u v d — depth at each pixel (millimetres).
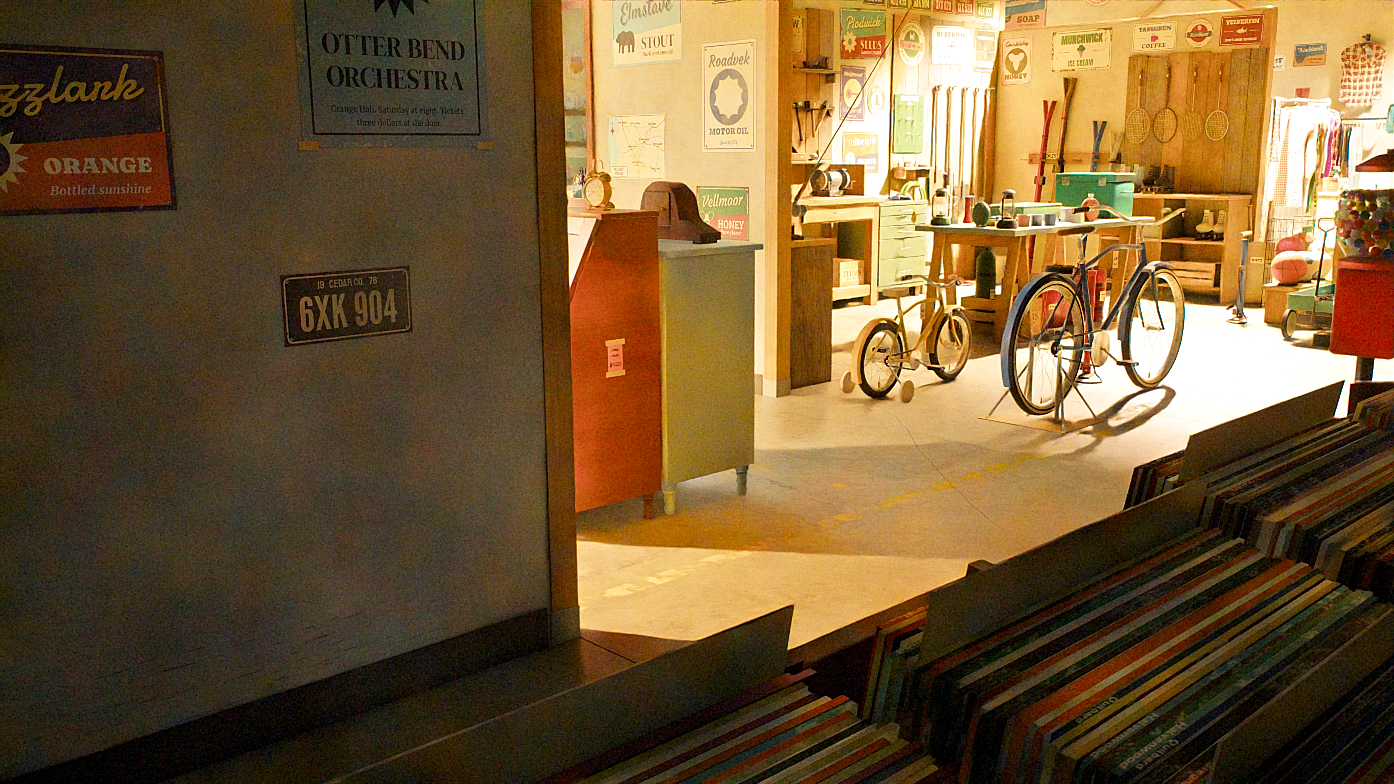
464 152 2782
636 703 497
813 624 3295
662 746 501
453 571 2923
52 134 2188
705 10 6302
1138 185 10622
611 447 4059
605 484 4063
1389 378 6720
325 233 2576
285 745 2642
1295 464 938
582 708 475
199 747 2538
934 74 11041
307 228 2547
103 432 2322
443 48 2705
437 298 2787
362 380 2685
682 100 6524
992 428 5589
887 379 6799
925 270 10755
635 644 3170
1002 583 630
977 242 8180
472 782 446
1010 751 563
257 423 2532
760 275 6281
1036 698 573
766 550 3907
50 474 2268
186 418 2428
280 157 2486
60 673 2330
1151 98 10625
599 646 3165
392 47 2620
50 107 2179
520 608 3080
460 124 2761
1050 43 11279
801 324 6515
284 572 2621
